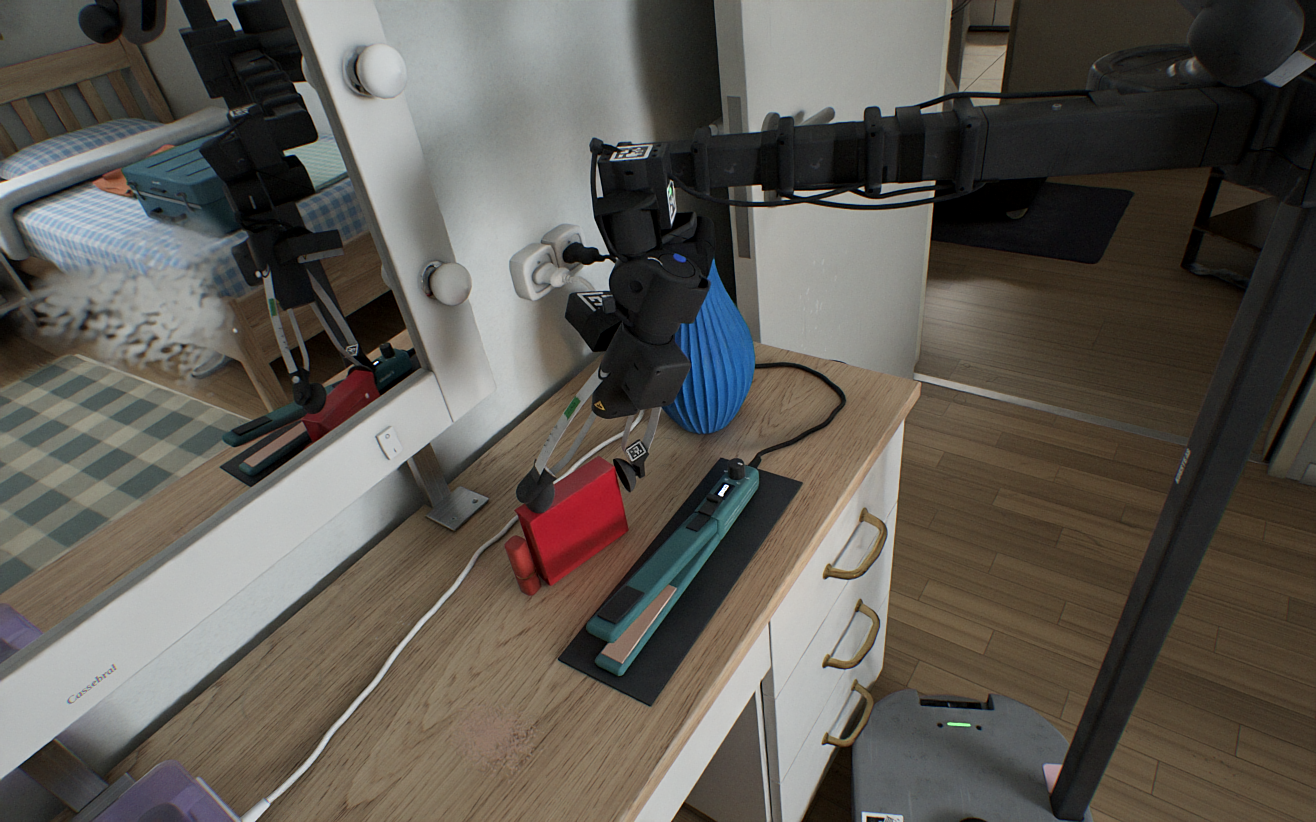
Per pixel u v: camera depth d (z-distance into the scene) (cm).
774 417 101.8
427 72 83.3
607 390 69.3
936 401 218.0
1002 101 347.9
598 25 102.3
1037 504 183.6
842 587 104.8
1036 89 333.4
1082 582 164.9
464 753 70.0
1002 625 159.3
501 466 101.2
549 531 80.1
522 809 65.3
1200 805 128.0
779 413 102.4
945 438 205.6
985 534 178.6
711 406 94.5
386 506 95.3
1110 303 244.4
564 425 71.5
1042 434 202.0
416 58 81.7
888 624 163.2
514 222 99.8
